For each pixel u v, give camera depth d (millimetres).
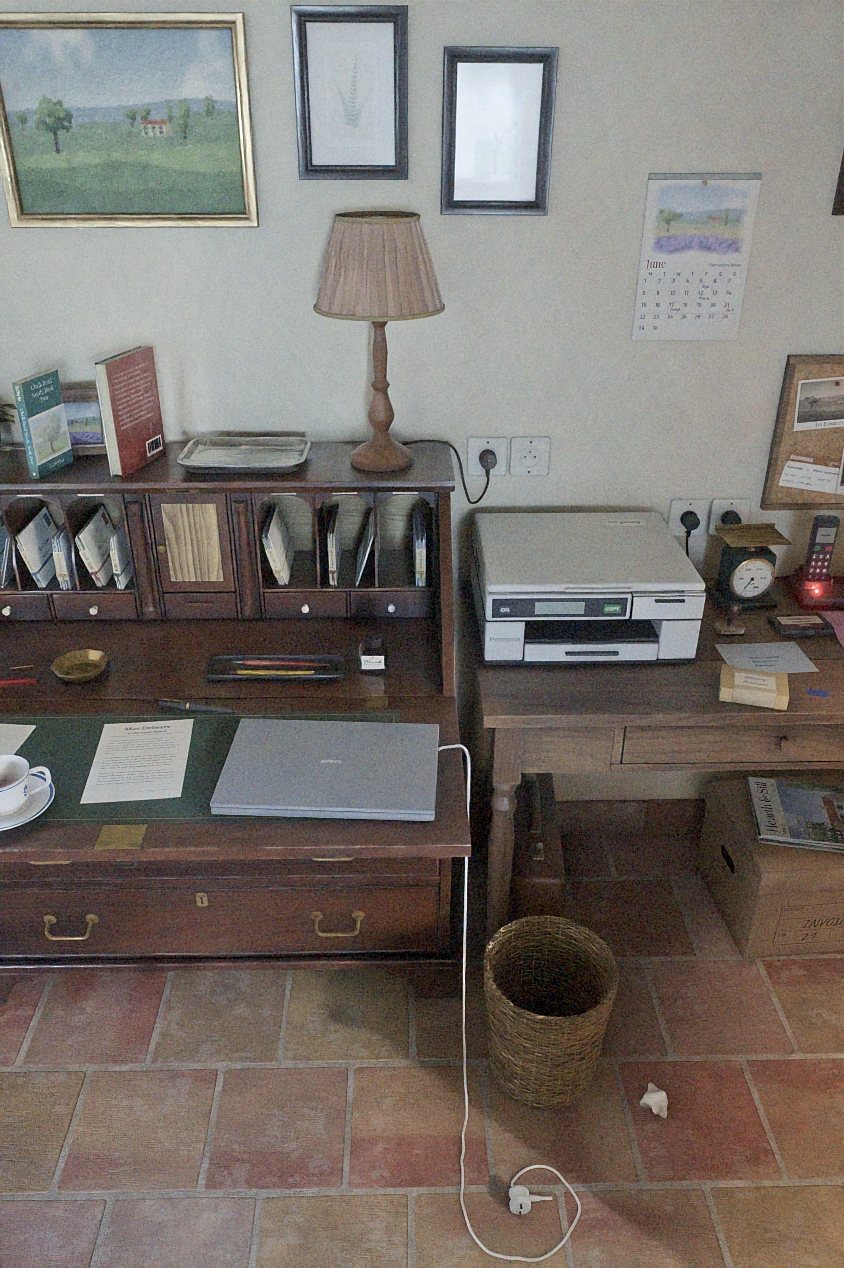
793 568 2157
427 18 1639
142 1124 1791
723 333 1899
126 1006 2028
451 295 1859
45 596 1912
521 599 1730
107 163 1733
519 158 1742
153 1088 1857
